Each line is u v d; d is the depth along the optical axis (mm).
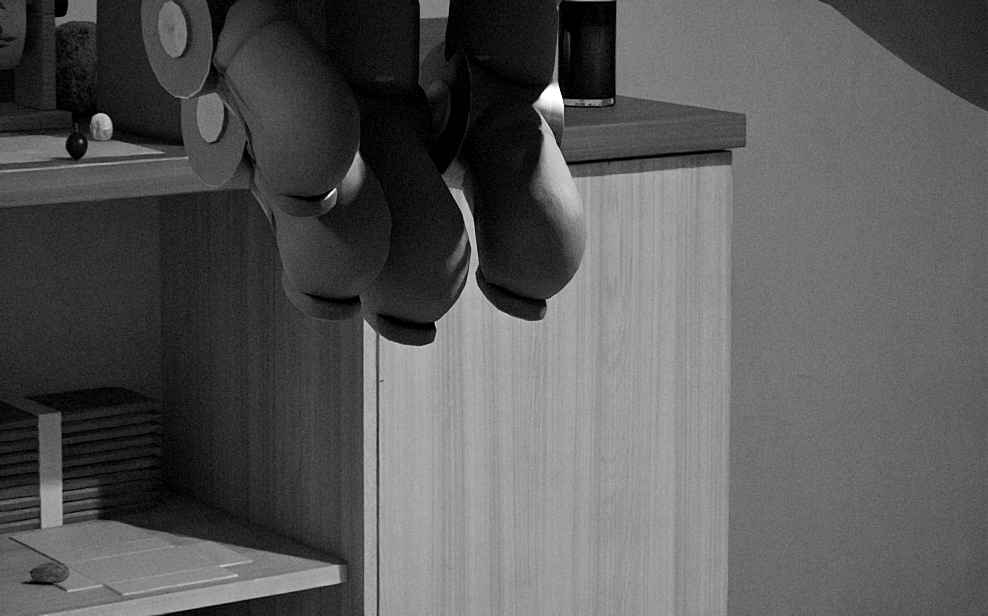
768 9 4323
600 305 3536
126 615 3242
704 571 3669
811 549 4472
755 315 4364
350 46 410
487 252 410
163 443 3778
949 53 289
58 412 3549
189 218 3682
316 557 3429
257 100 366
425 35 3957
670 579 3639
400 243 398
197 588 3292
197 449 3701
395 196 400
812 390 4443
